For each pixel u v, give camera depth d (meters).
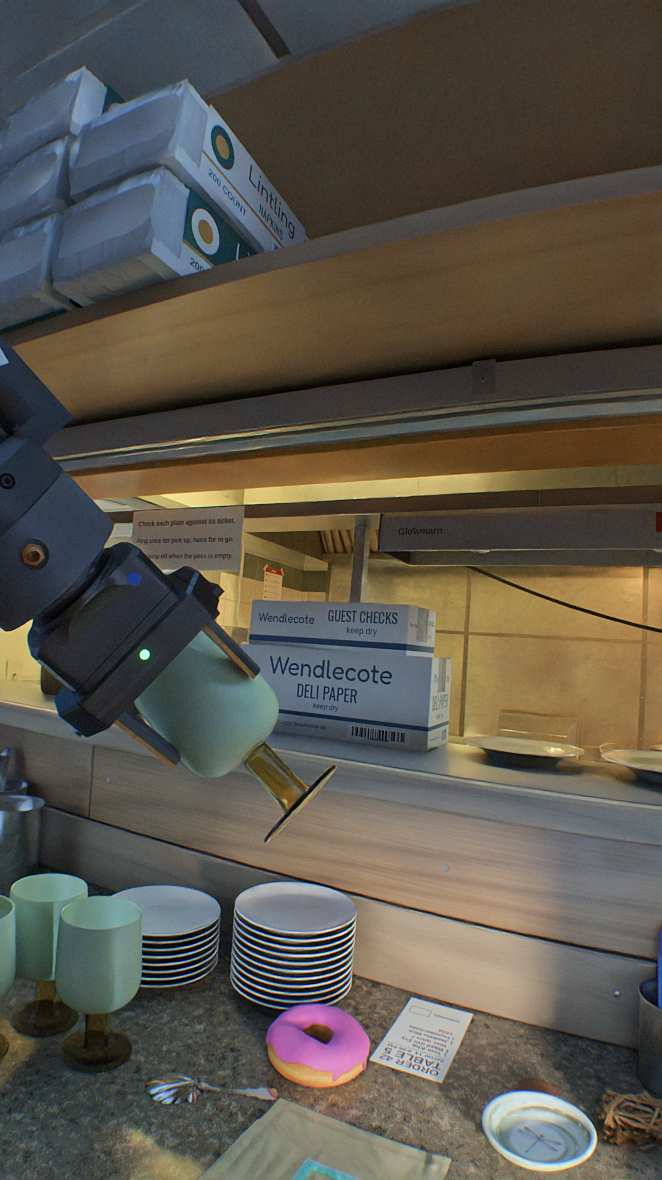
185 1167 0.418
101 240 0.642
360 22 0.901
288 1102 0.506
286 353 0.754
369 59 0.921
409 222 0.522
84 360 0.805
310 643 0.944
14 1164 0.388
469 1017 0.664
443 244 0.525
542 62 0.784
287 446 0.892
